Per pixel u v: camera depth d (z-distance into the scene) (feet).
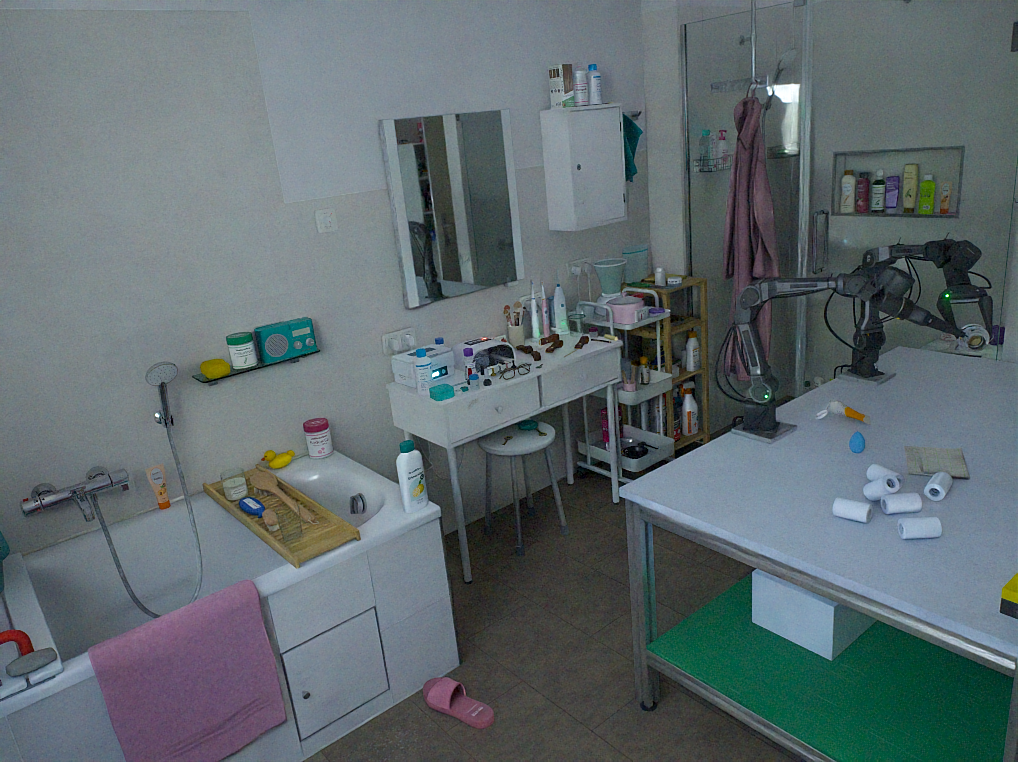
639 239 12.394
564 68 10.335
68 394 7.550
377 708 7.624
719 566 9.498
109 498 7.972
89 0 7.088
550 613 8.934
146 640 5.977
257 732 6.734
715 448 7.249
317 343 9.141
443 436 8.958
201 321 8.234
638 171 12.088
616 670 7.903
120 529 7.892
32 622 6.252
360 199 9.151
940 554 5.259
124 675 5.898
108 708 5.852
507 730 7.268
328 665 7.159
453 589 9.604
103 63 7.223
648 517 6.533
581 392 10.202
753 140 10.499
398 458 7.421
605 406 12.616
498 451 9.858
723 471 6.778
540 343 10.753
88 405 7.683
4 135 6.843
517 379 9.377
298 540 7.204
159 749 6.186
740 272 10.893
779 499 6.204
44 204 7.131
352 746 7.273
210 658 6.314
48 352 7.374
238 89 8.037
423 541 7.604
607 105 10.662
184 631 6.131
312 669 7.055
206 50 7.771
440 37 9.468
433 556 7.721
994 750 5.564
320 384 9.265
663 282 11.579
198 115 7.838
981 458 6.524
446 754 7.063
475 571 9.946
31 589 6.755
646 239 12.501
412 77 9.326
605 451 11.613
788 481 6.480
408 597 7.614
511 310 10.959
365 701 7.512
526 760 6.902
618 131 10.889
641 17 11.562
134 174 7.563
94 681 5.831
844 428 7.386
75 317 7.465
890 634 6.854
